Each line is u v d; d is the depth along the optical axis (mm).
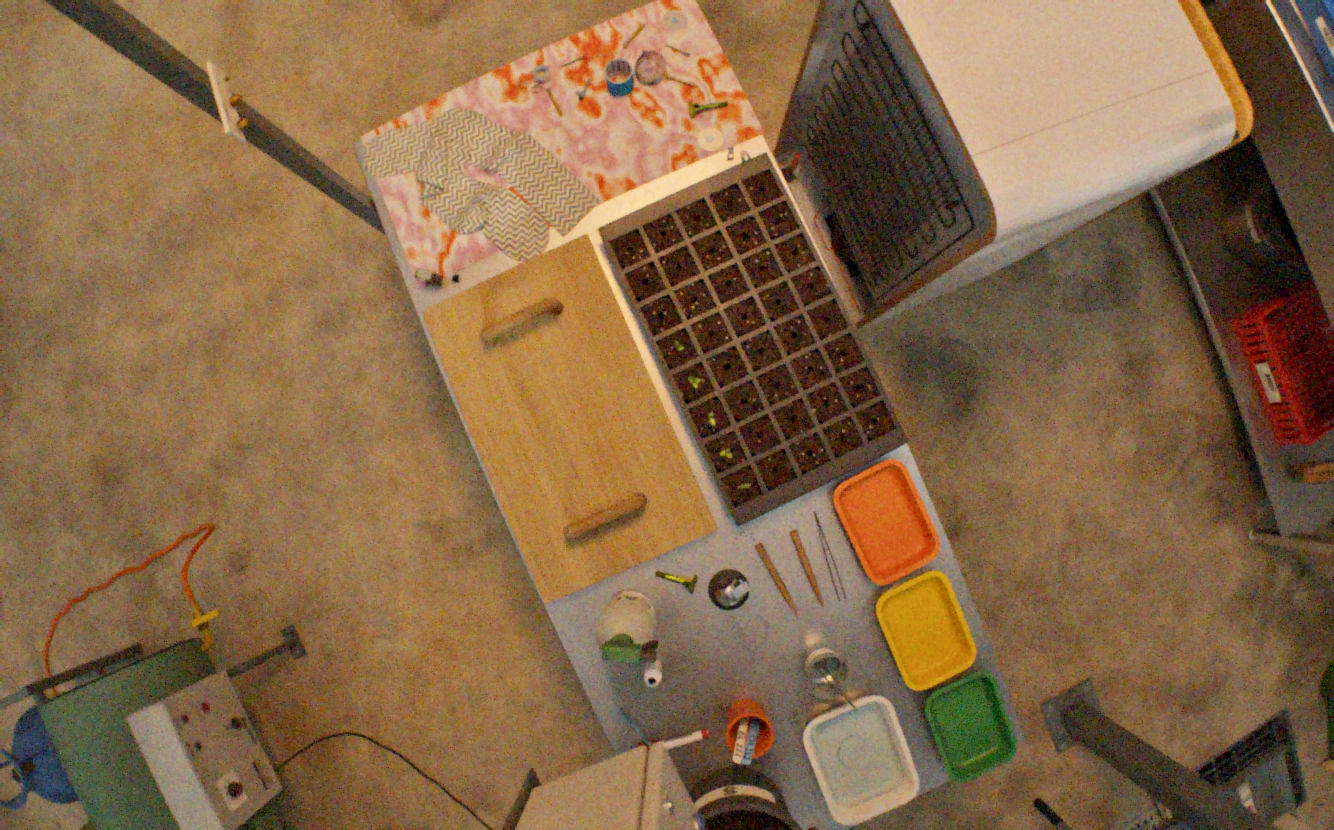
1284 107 1358
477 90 1301
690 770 1278
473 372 1254
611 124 1299
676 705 1280
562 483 1250
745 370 1235
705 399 1231
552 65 1302
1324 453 1936
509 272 1257
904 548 1282
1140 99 1044
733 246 1235
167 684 1565
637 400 1253
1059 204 1066
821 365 1236
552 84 1301
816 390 1235
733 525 1286
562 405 1253
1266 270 1947
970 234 1247
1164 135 1044
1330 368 1921
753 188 1241
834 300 1239
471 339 1255
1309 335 1936
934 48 1045
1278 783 1520
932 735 1278
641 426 1252
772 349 1236
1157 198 1955
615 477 1250
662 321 1237
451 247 1295
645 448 1251
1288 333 1941
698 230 1240
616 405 1253
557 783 832
